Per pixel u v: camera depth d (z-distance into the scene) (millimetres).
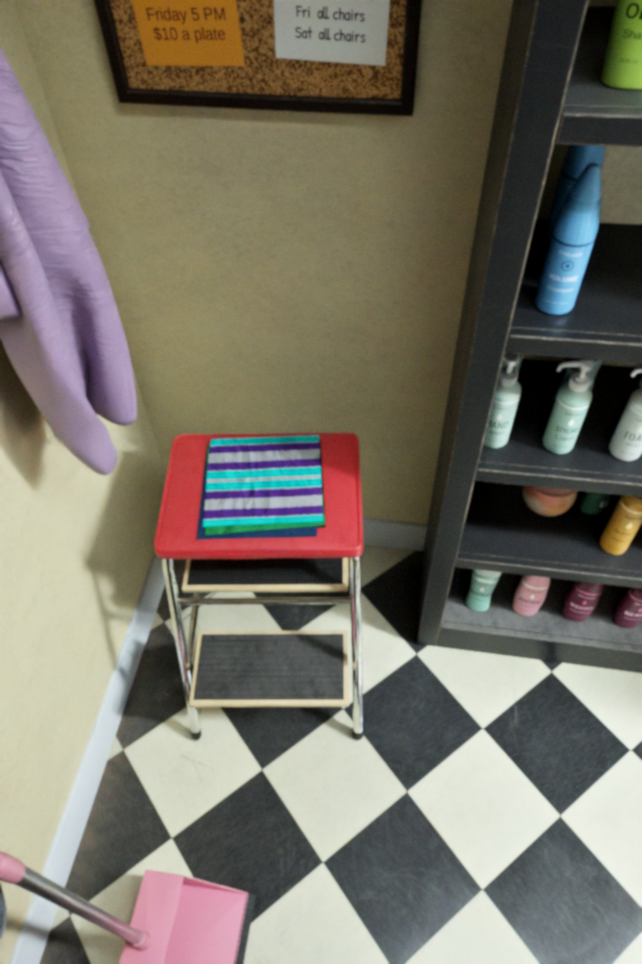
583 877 1489
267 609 1890
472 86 1045
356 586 1379
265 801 1594
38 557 1273
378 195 1197
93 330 1047
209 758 1656
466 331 1160
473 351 1043
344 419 1638
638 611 1636
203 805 1593
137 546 1751
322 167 1173
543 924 1440
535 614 1739
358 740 1671
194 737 1663
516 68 809
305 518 1326
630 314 1031
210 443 1451
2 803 1243
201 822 1572
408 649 1809
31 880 853
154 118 1153
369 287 1343
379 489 1824
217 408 1673
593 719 1688
